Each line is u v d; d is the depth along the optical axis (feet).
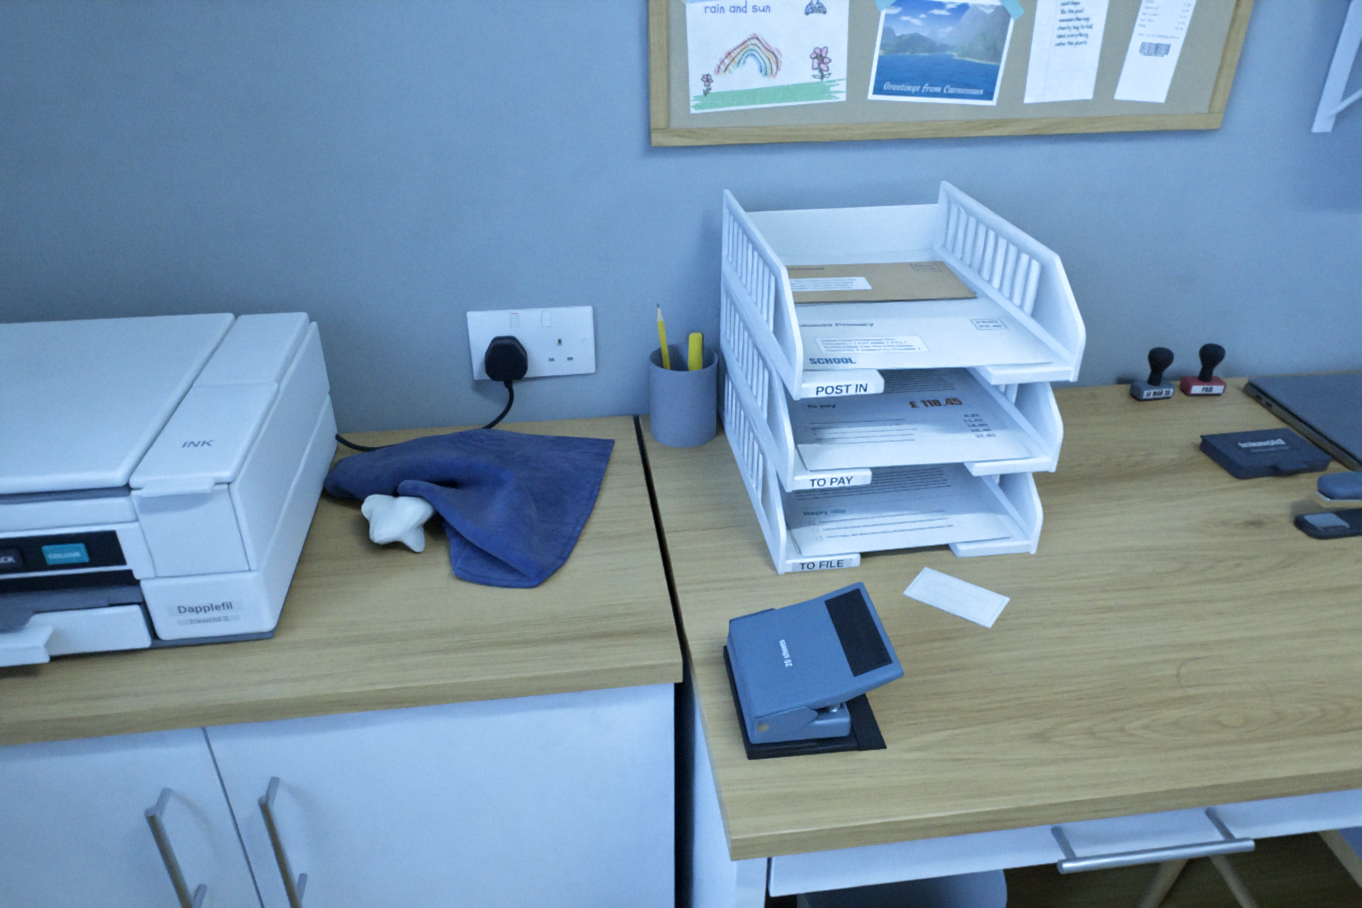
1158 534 3.190
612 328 3.816
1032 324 2.996
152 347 3.087
